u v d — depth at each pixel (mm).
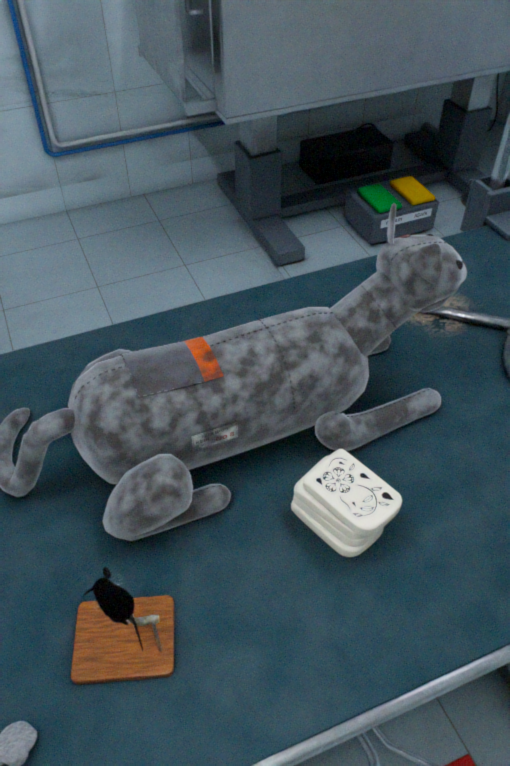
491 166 2677
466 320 908
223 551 671
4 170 2279
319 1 1619
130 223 2405
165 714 563
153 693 575
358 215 2289
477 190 1090
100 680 578
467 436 773
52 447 767
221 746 546
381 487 647
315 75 1746
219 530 688
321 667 590
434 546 673
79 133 2294
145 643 598
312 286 974
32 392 828
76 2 2023
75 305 2080
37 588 645
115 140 2361
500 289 965
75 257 2260
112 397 638
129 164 2443
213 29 1630
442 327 908
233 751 543
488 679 1276
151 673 579
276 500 713
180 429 657
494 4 1812
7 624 620
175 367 664
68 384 837
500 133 2879
